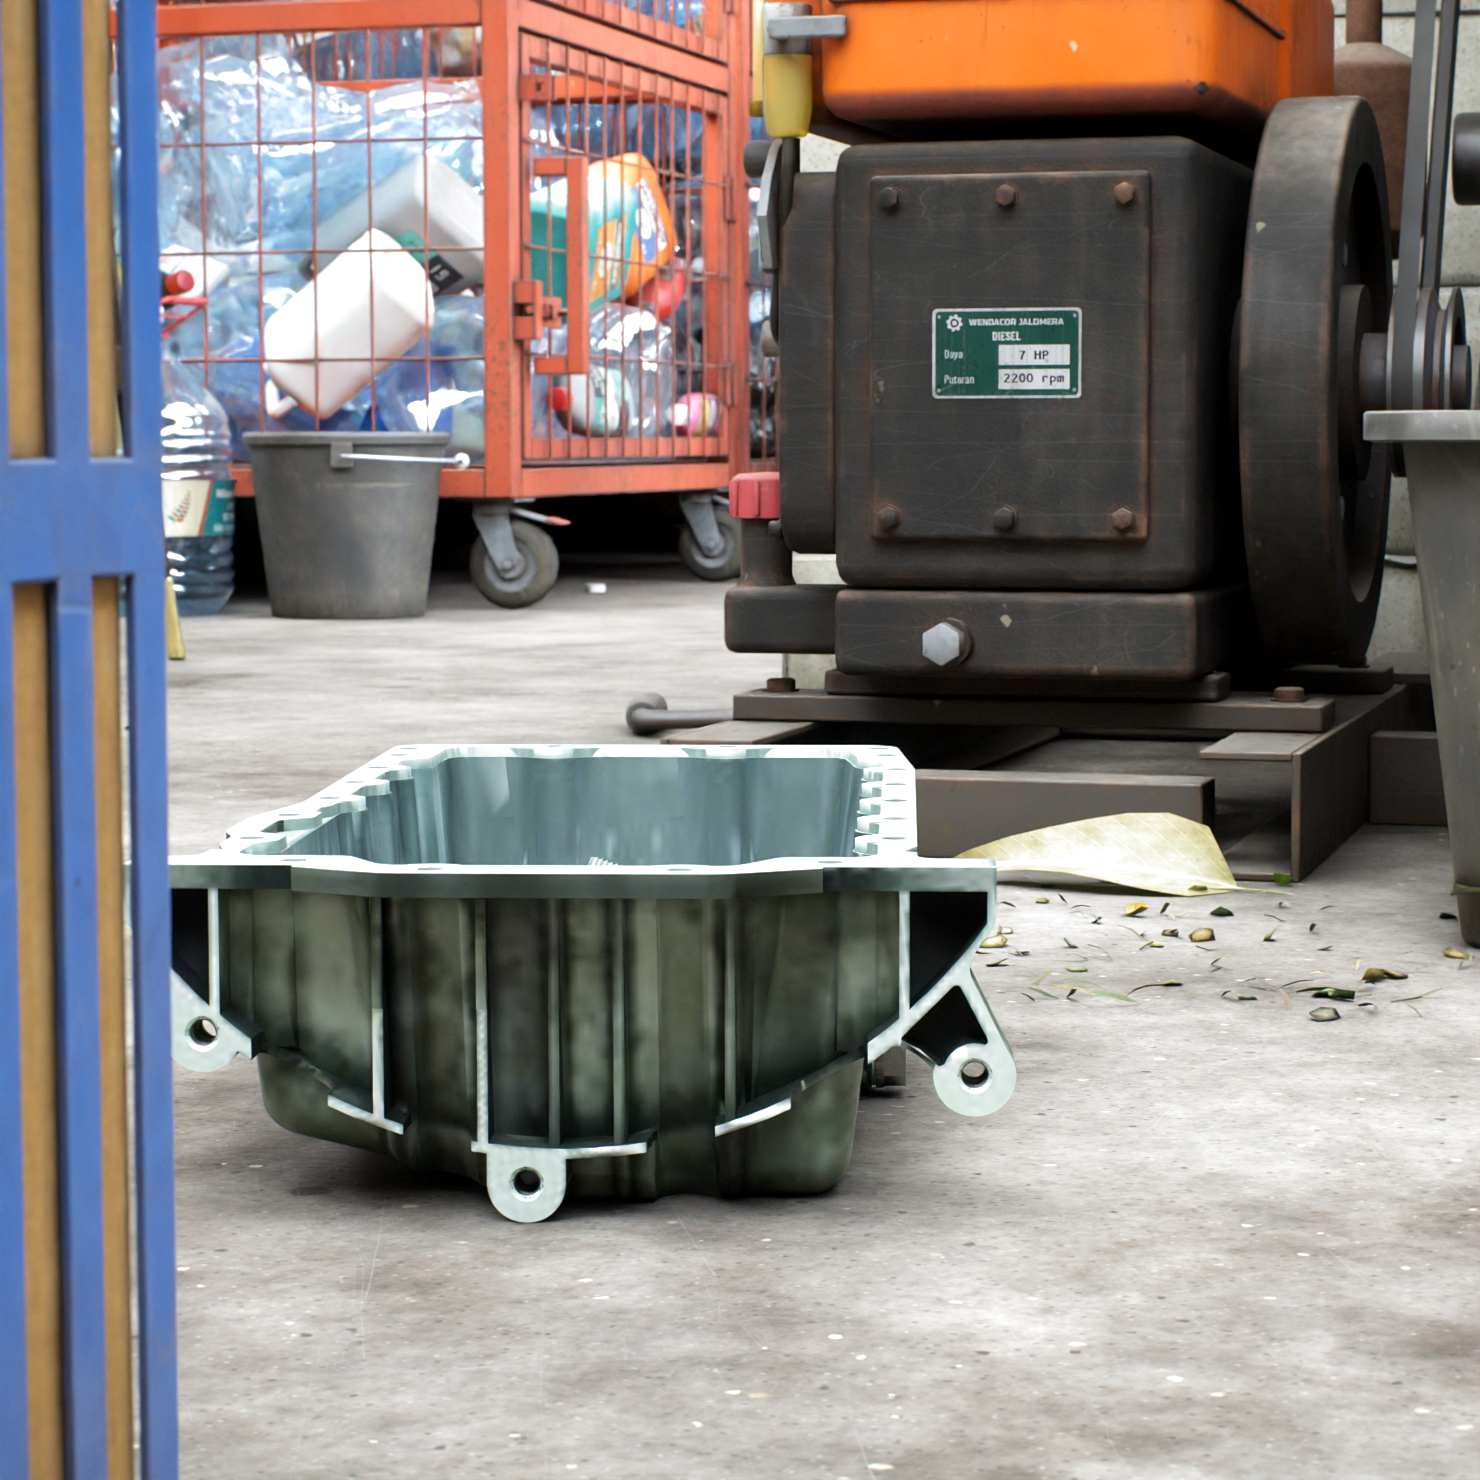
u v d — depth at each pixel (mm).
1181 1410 869
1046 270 1969
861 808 1256
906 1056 1367
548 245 4953
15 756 572
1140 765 2577
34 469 569
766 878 1054
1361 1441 842
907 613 2022
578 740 2796
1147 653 1985
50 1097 586
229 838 1143
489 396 4860
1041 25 1957
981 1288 994
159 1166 619
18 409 570
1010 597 2005
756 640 2100
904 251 1991
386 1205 1103
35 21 572
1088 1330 948
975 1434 849
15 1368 570
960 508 1994
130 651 606
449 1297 985
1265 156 1998
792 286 2035
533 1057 1086
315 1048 1103
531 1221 1078
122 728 2917
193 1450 836
